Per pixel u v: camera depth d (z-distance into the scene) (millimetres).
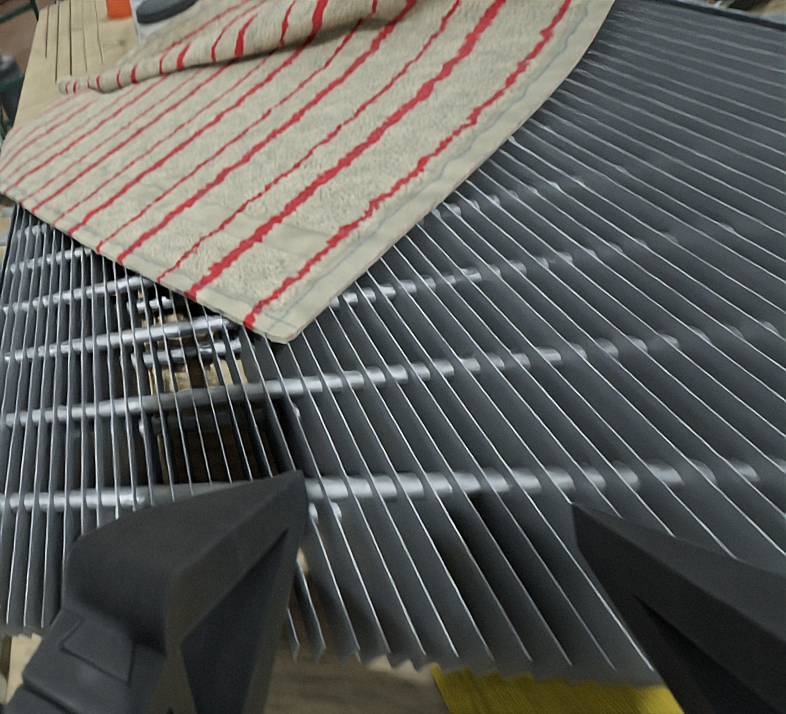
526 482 115
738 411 107
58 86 507
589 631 92
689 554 62
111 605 66
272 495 96
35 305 249
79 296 240
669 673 64
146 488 154
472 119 198
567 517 107
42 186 323
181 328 196
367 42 277
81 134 360
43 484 174
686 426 107
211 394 168
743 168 145
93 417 185
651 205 145
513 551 110
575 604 102
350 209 191
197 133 287
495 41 229
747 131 152
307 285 173
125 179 284
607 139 173
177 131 299
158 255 221
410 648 106
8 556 160
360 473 133
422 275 169
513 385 134
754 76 166
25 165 357
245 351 188
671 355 119
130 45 591
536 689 118
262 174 231
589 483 107
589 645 92
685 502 105
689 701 61
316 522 146
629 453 108
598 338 132
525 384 129
